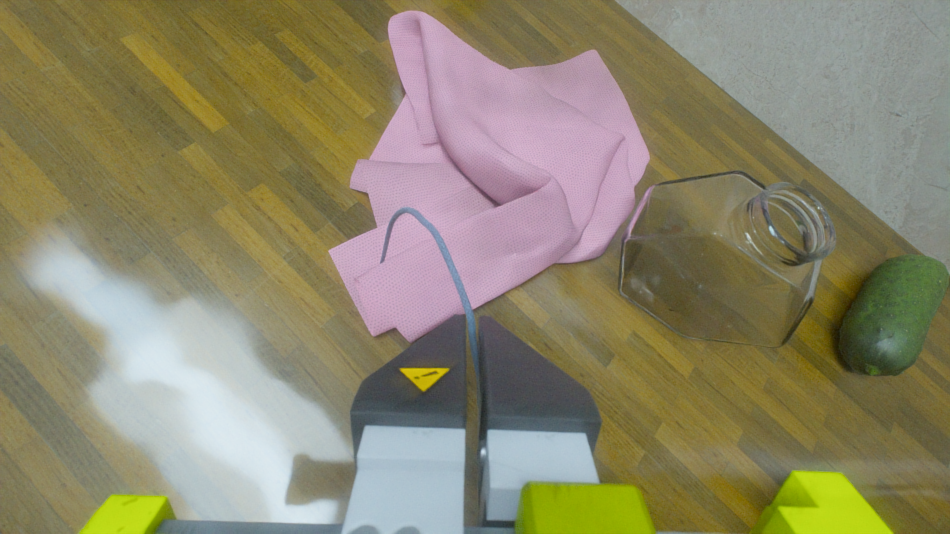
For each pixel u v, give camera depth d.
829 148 0.414
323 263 0.273
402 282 0.265
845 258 0.389
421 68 0.353
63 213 0.248
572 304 0.304
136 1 0.316
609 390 0.286
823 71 0.379
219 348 0.240
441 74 0.318
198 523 0.093
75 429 0.211
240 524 0.093
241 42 0.324
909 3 0.320
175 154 0.278
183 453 0.218
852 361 0.323
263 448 0.227
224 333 0.244
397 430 0.095
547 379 0.111
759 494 0.282
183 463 0.216
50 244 0.240
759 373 0.319
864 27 0.344
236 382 0.236
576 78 0.386
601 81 0.376
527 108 0.336
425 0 0.389
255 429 0.229
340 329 0.260
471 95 0.329
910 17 0.324
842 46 0.360
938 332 0.381
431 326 0.264
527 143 0.317
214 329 0.243
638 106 0.402
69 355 0.222
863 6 0.337
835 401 0.326
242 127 0.296
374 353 0.259
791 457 0.298
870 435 0.321
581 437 0.097
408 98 0.339
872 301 0.332
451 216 0.296
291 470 0.226
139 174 0.267
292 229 0.277
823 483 0.090
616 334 0.303
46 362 0.219
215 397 0.231
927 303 0.323
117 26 0.304
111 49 0.296
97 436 0.212
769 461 0.293
